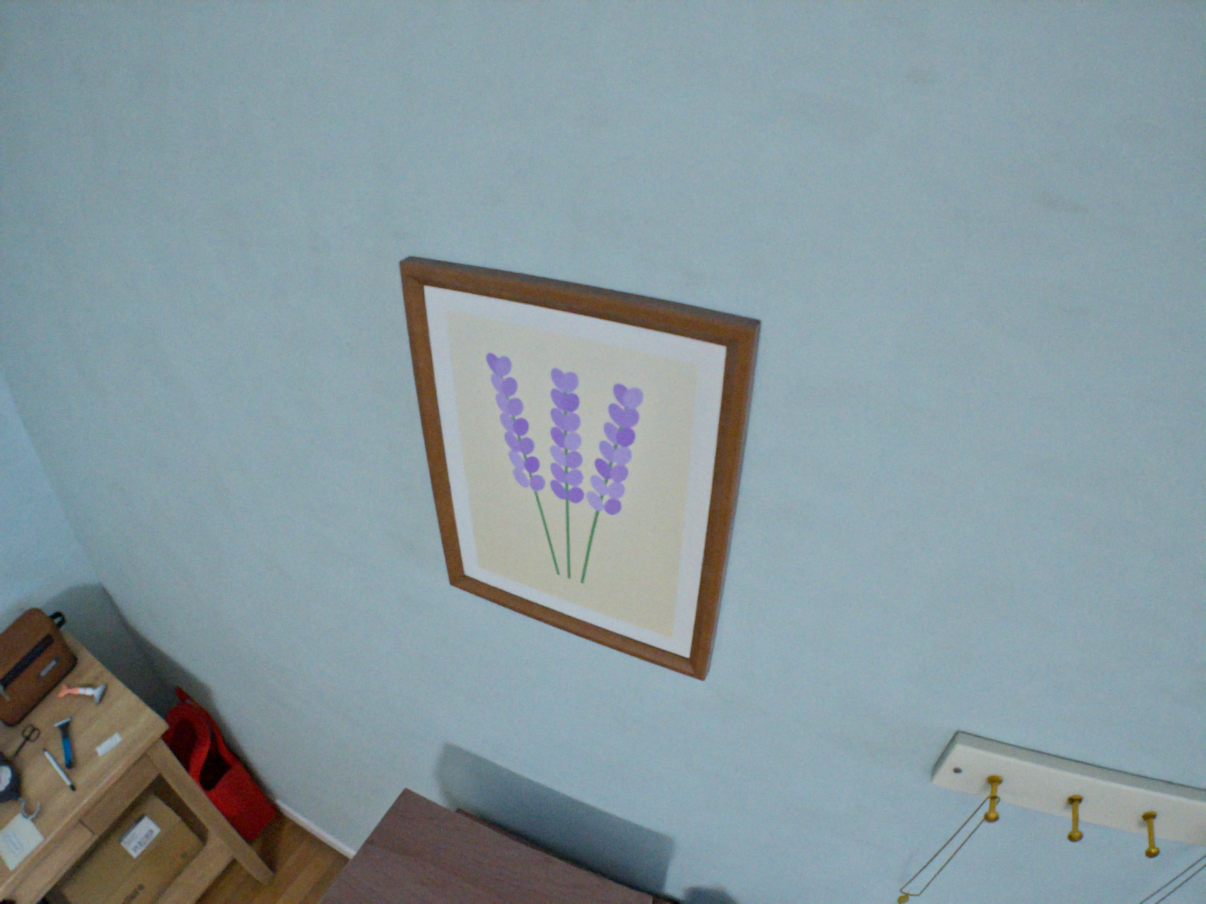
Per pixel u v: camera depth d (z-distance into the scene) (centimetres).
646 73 33.8
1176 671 35.9
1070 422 32.8
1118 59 22.9
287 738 124.0
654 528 49.1
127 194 59.2
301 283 53.6
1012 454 35.3
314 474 66.8
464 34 36.6
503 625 65.1
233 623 102.5
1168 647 35.5
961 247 31.3
